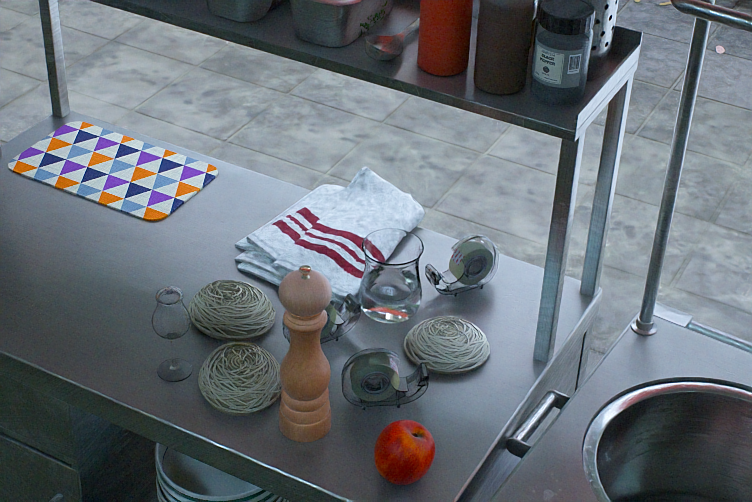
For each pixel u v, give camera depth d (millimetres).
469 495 1455
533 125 1416
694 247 3116
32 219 1817
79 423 1617
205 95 3623
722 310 2914
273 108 3581
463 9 1441
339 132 3489
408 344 1607
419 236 1814
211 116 3531
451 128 3525
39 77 3679
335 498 1416
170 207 1845
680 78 3805
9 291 1685
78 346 1601
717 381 1592
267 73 3738
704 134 3542
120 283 1706
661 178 3355
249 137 3454
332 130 3496
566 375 1723
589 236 1668
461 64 1482
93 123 2032
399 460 1394
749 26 1263
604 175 1612
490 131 3519
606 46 1474
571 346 1671
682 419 1608
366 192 1830
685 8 1291
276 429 1495
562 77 1412
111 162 1936
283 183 1912
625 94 1542
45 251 1757
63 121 2034
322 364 1438
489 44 1422
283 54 1536
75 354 1589
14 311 1652
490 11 1401
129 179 1900
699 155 3453
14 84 3642
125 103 3580
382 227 1772
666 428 1613
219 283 1651
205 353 1598
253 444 1474
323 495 1424
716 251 3097
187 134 3454
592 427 1522
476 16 1608
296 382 1432
